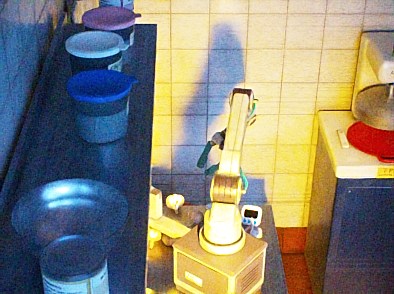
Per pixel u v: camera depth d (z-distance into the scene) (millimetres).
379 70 2741
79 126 1446
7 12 1369
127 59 1748
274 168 3341
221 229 1949
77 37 1619
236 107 2095
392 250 3015
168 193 3399
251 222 2363
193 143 3260
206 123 3208
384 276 3088
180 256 2025
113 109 1440
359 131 2992
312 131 3243
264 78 3100
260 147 3280
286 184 3390
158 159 3299
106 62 1617
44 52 1756
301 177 3371
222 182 1967
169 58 3040
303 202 3446
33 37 1620
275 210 3467
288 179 3375
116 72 1472
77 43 1593
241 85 3114
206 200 3426
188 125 3211
